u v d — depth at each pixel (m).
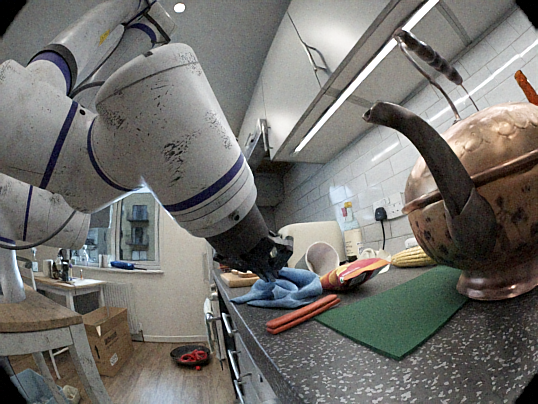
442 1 0.146
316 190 1.183
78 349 0.145
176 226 2.111
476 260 0.083
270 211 1.887
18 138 0.052
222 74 1.380
